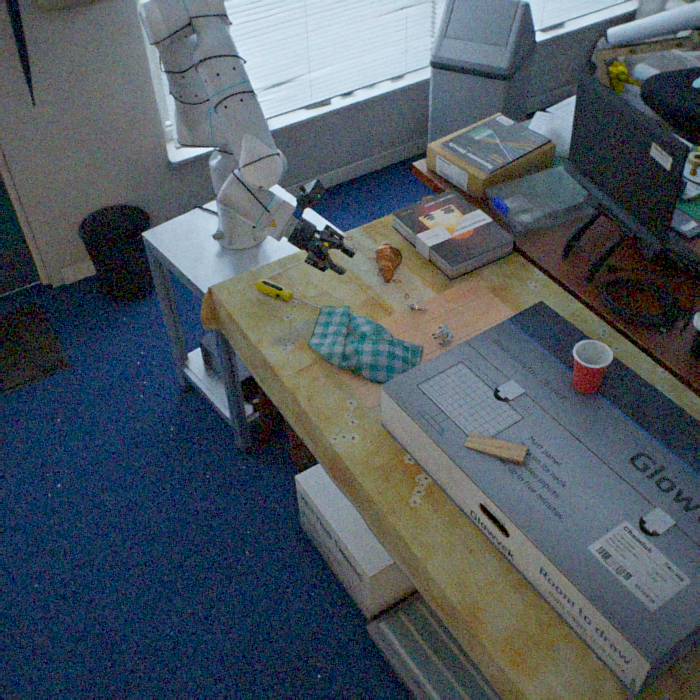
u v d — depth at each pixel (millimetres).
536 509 1544
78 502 2663
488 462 1626
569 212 2419
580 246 2205
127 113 3157
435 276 2248
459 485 1660
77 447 2826
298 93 3447
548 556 1473
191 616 2366
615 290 2166
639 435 1660
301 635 2313
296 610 2367
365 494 1768
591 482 1583
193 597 2408
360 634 2309
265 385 2139
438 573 1604
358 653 2270
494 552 1635
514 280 2223
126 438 2847
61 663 2280
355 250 2342
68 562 2506
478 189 2448
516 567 1597
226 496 2659
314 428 1907
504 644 1498
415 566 1667
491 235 2288
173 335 2789
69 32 2867
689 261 2057
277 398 2089
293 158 3703
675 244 2109
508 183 2500
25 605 2409
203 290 2322
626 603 1403
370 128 3837
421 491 1745
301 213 2035
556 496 1563
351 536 2241
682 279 2188
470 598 1565
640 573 1442
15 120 2948
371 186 3895
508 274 2242
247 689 2209
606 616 1389
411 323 2116
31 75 2885
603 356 1722
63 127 3057
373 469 1789
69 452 2812
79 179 3214
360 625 2328
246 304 2191
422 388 1772
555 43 4145
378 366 1965
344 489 1889
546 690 1437
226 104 1880
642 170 1958
